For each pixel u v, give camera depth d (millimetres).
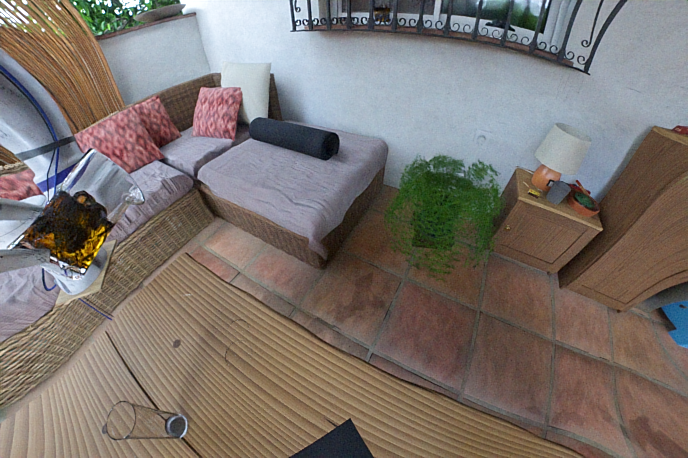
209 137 1465
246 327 488
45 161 344
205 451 314
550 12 723
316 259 1118
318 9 1108
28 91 295
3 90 286
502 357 883
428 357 904
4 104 288
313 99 1557
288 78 1530
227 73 1388
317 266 1164
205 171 1170
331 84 1412
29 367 640
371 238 1374
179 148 1372
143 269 1107
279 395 396
